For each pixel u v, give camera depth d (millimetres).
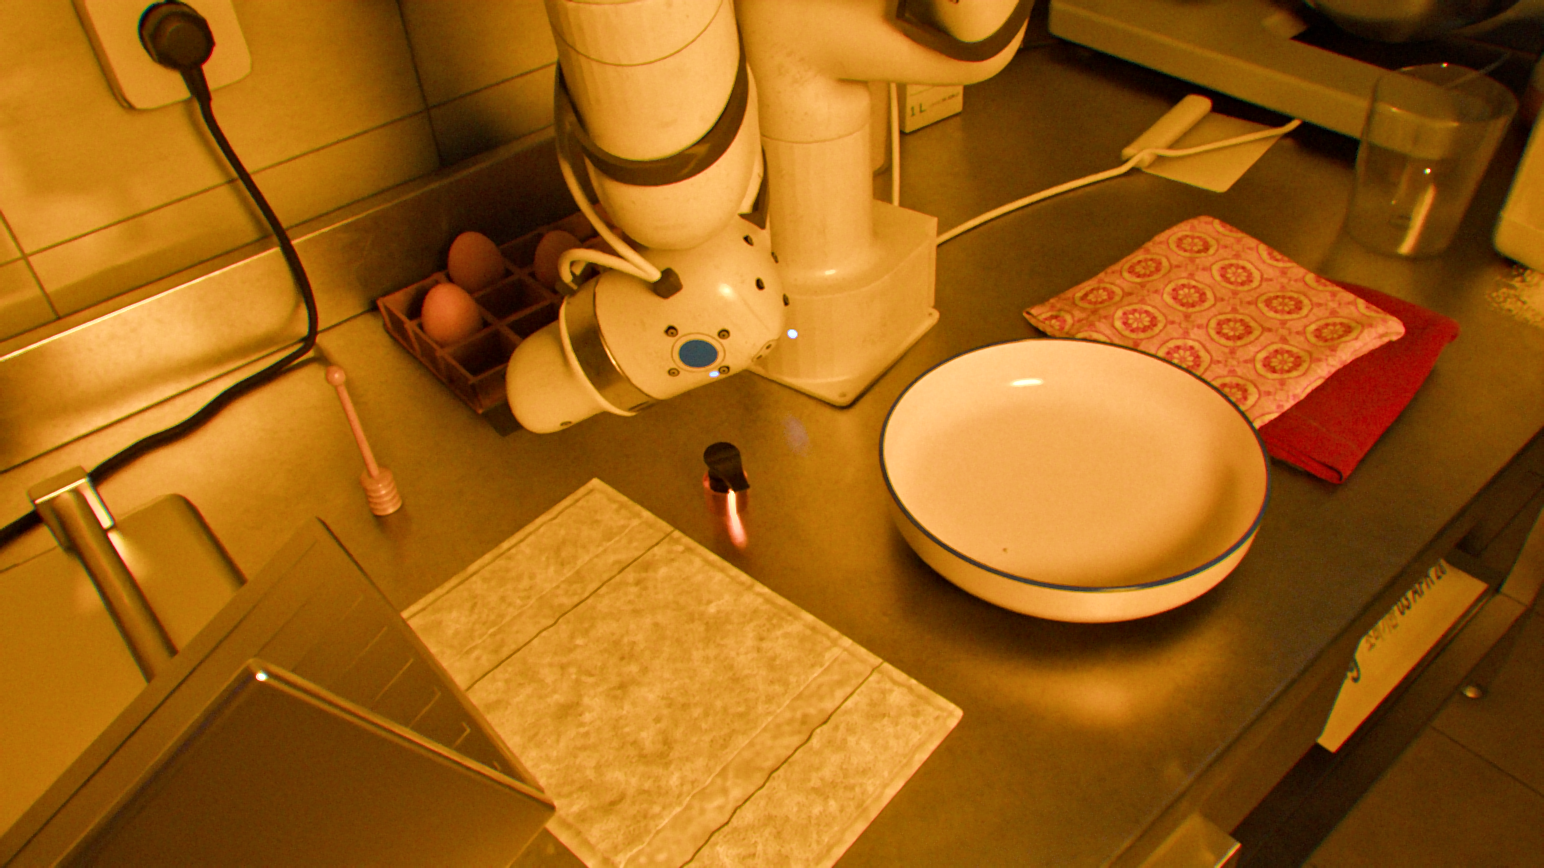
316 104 859
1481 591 1456
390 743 300
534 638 655
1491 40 1128
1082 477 717
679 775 581
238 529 741
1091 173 1021
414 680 402
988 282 901
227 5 755
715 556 694
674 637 649
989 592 619
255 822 282
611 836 558
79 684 572
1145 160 1011
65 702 564
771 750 588
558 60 544
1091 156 1044
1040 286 893
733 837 554
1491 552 1820
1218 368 776
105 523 652
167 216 827
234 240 867
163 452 804
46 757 540
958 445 740
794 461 758
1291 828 1275
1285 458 723
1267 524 690
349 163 897
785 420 790
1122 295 837
